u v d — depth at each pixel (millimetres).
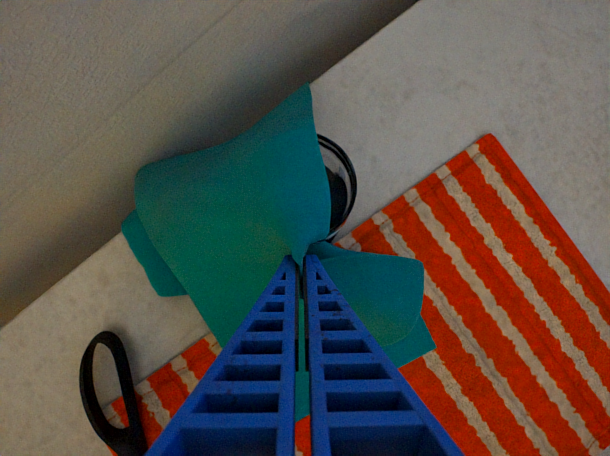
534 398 236
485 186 246
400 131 250
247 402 89
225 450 83
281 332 107
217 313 210
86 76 165
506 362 238
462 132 251
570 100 255
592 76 257
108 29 152
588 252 247
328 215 150
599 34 260
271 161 157
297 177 152
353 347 106
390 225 243
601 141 254
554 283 242
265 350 106
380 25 357
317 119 249
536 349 239
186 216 188
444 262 242
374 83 252
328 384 90
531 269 243
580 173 251
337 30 302
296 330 109
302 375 210
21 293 306
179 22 176
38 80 149
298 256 137
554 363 238
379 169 248
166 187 211
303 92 223
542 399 236
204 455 84
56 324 235
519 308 241
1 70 134
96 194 258
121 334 235
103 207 281
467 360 237
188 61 206
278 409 84
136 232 235
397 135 250
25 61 138
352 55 253
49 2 126
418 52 255
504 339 239
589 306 242
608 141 254
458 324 239
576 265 244
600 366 239
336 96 251
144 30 166
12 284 282
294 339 106
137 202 229
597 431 236
